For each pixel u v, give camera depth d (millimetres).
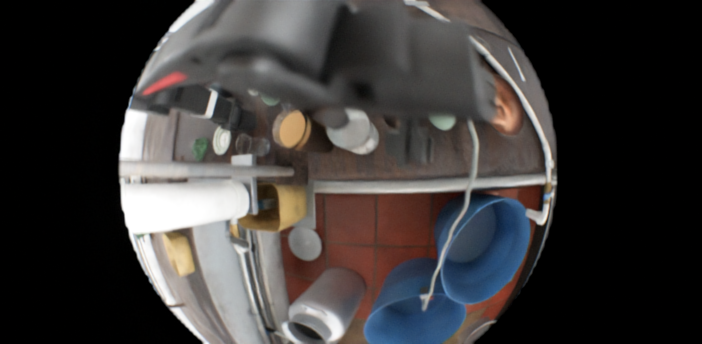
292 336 709
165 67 67
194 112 266
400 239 1103
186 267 636
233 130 452
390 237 1124
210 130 617
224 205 396
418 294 632
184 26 63
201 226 761
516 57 263
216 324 709
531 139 277
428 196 1057
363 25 80
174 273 851
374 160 419
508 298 678
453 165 362
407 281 788
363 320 1153
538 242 563
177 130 748
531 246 684
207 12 52
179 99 205
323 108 461
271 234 1301
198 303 737
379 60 74
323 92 89
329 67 92
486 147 334
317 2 59
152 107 145
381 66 73
